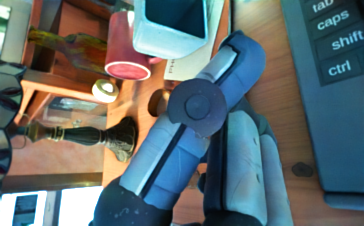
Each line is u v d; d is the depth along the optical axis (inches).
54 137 13.09
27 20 20.38
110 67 13.98
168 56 11.74
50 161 46.69
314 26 6.56
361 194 5.23
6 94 9.18
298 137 7.13
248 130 2.23
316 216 6.41
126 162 16.14
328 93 6.04
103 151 55.32
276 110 7.85
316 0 6.64
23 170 43.12
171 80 13.27
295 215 6.84
